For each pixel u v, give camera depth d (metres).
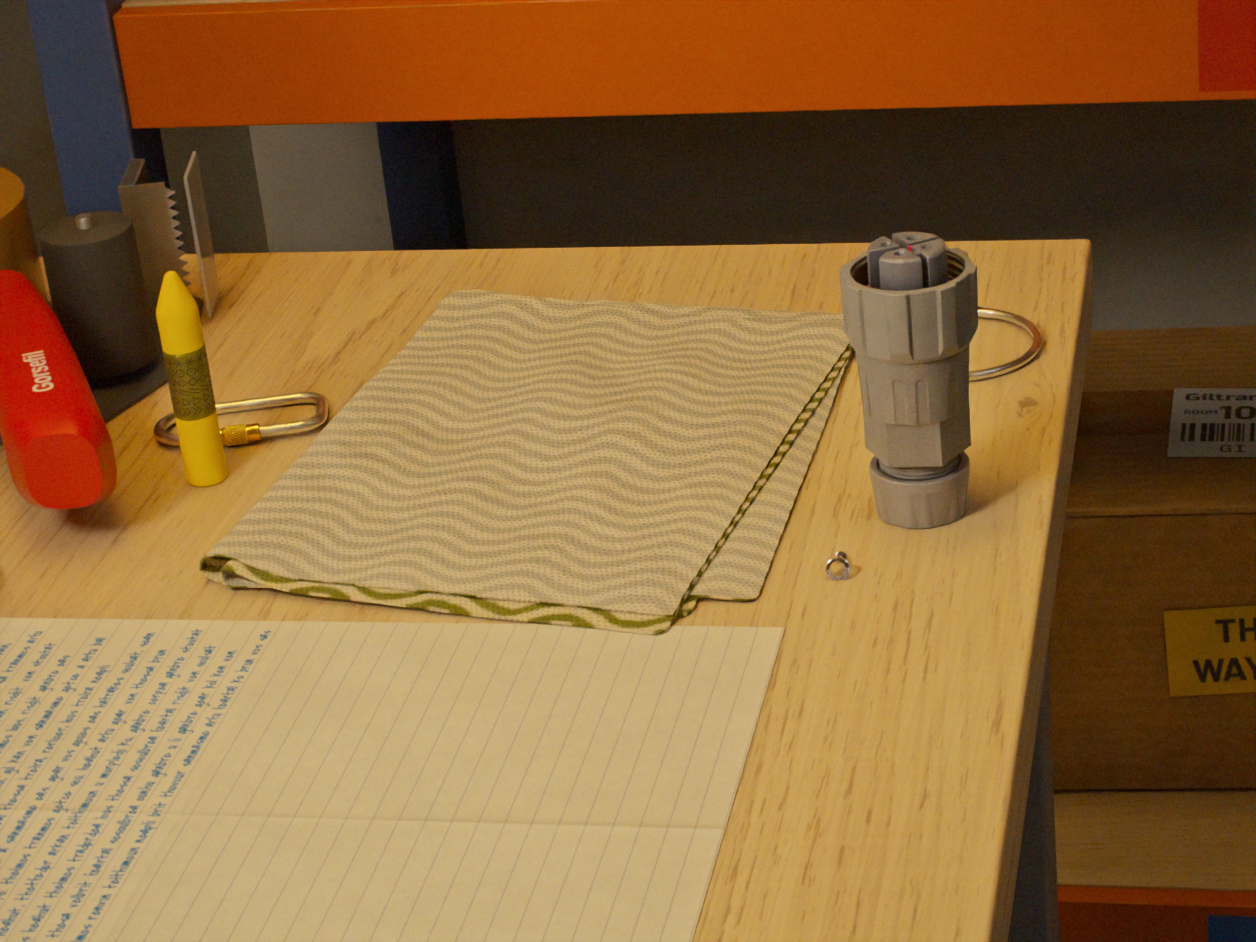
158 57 1.185
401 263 1.120
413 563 0.883
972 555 0.863
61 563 0.916
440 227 1.664
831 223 1.655
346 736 0.803
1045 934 1.149
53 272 1.016
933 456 0.869
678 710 0.798
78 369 0.945
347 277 1.112
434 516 0.911
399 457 0.952
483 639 0.845
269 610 0.874
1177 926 1.280
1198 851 1.308
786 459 0.928
